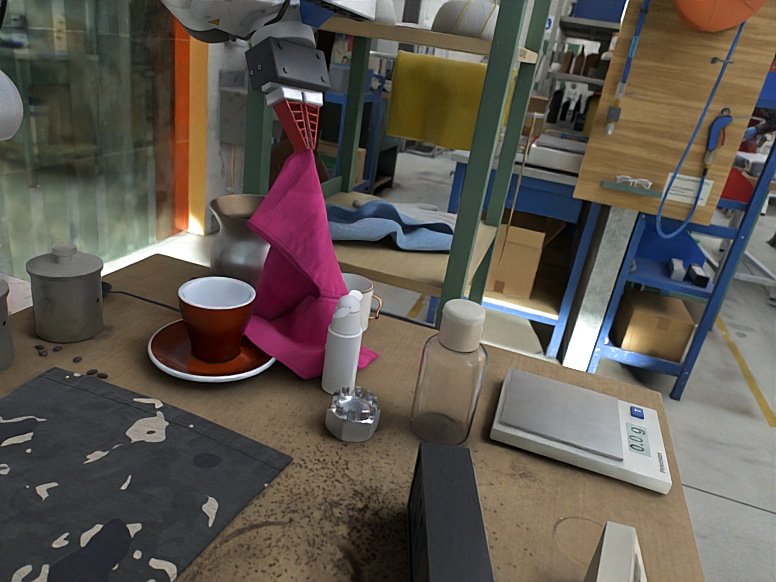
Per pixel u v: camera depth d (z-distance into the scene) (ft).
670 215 7.358
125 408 1.748
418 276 2.872
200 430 1.706
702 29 6.495
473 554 1.152
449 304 1.719
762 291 13.539
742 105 6.715
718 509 6.208
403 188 17.847
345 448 1.747
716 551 5.634
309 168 1.961
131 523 1.364
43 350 1.970
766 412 8.292
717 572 5.389
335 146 14.288
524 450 1.866
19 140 13.293
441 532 1.193
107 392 1.806
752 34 6.458
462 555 1.146
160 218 12.103
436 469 1.369
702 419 7.863
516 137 3.682
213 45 10.306
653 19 6.700
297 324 2.277
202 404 1.842
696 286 7.898
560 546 1.513
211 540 1.362
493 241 3.961
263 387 1.976
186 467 1.557
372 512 1.527
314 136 1.971
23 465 1.469
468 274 3.001
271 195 1.990
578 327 8.289
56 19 12.552
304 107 1.950
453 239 2.673
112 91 13.856
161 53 23.891
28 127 12.221
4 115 2.496
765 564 5.571
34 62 11.982
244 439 1.698
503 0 2.272
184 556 1.305
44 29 13.788
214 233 11.749
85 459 1.530
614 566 1.208
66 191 12.830
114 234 10.910
